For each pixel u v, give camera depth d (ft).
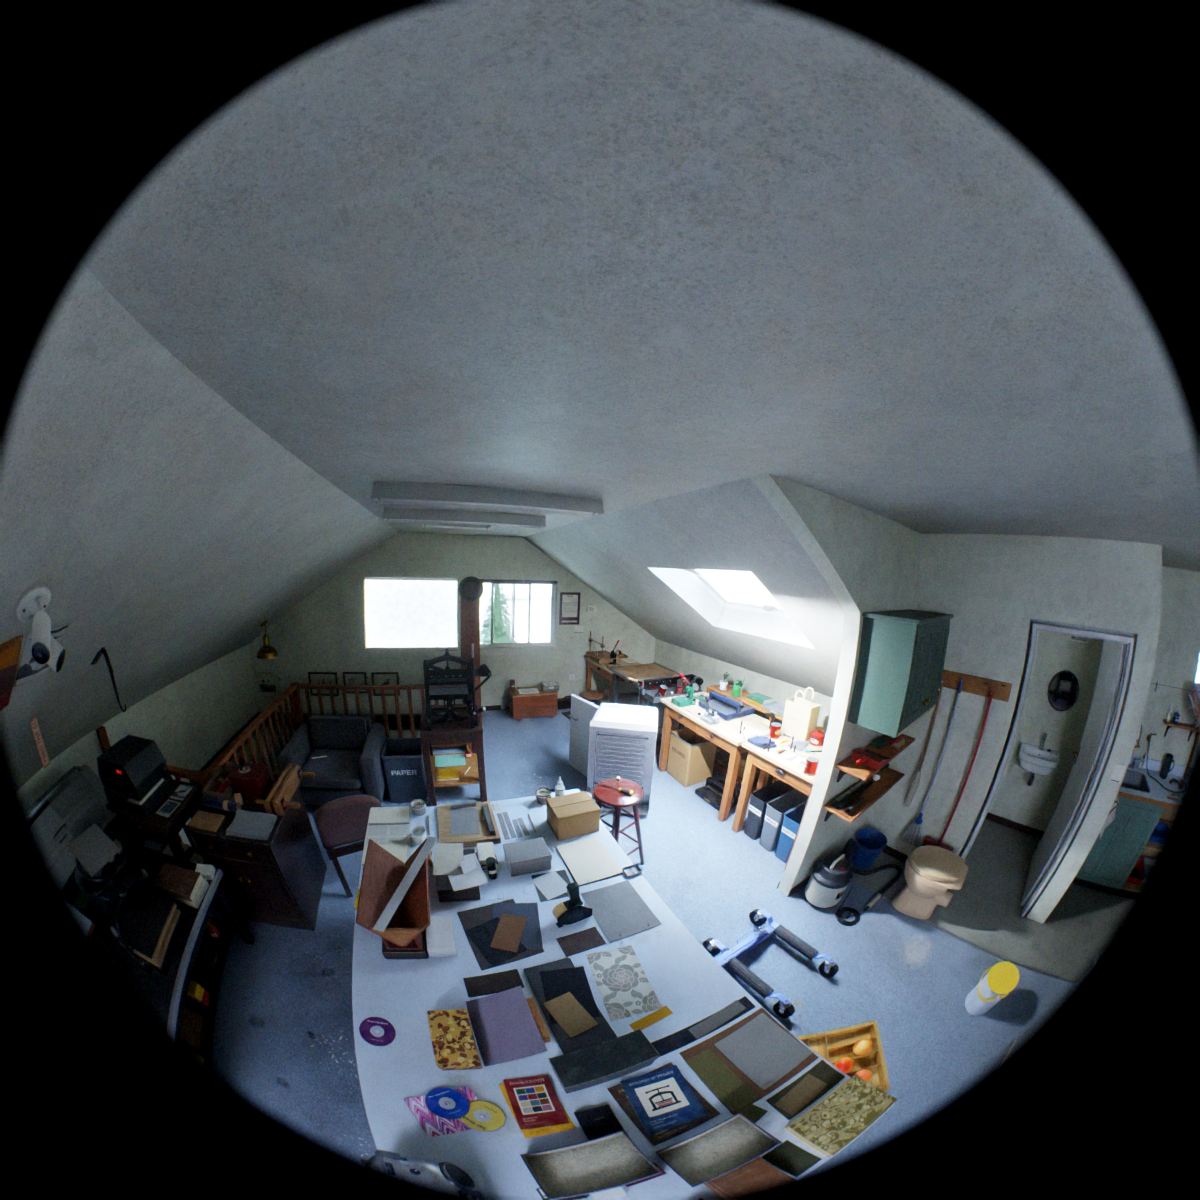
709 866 7.322
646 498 6.555
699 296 1.332
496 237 0.976
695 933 5.273
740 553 6.474
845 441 2.766
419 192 0.662
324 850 6.114
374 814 4.955
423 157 0.506
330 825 4.956
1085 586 2.835
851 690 5.576
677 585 10.896
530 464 4.542
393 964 2.316
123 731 3.432
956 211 0.333
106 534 1.213
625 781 7.765
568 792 6.626
